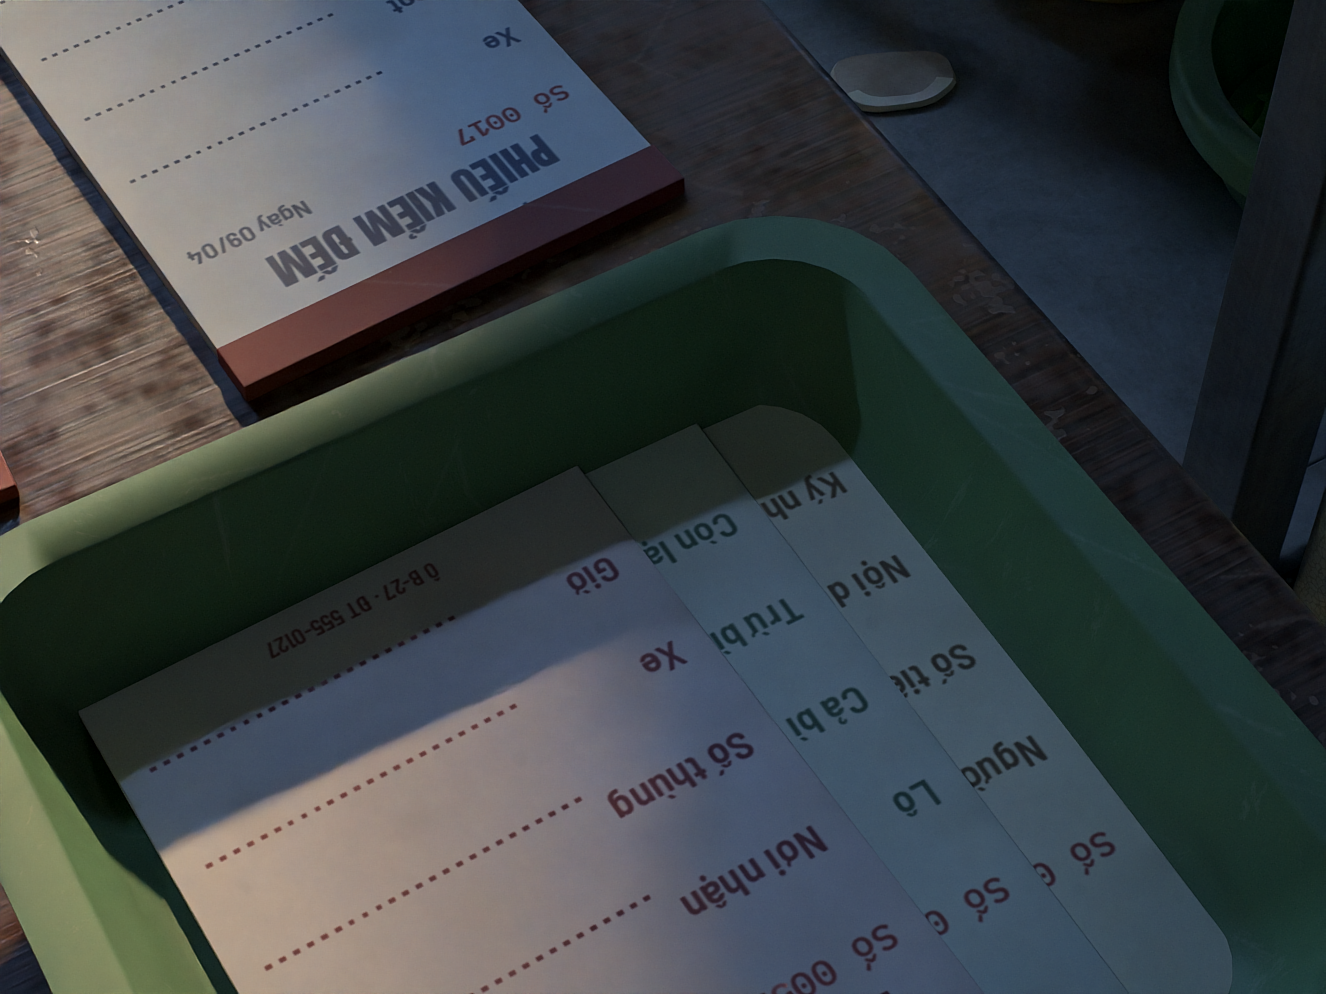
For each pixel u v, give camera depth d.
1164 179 1.325
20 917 0.386
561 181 0.516
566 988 0.402
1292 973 0.394
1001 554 0.442
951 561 0.452
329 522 0.450
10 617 0.424
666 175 0.516
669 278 0.464
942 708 0.435
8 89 0.541
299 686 0.438
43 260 0.510
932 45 1.390
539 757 0.428
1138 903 0.412
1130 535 0.427
